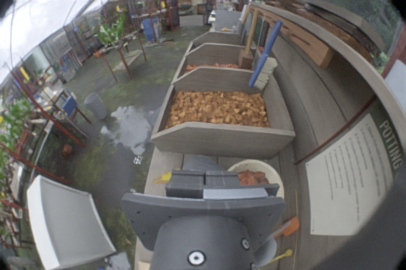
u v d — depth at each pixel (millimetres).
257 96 546
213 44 636
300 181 427
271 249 259
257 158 489
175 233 56
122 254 867
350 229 133
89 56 3589
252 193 75
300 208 384
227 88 572
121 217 1079
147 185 453
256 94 564
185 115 519
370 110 134
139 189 1245
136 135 1579
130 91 2040
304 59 390
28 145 613
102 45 4073
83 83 2475
